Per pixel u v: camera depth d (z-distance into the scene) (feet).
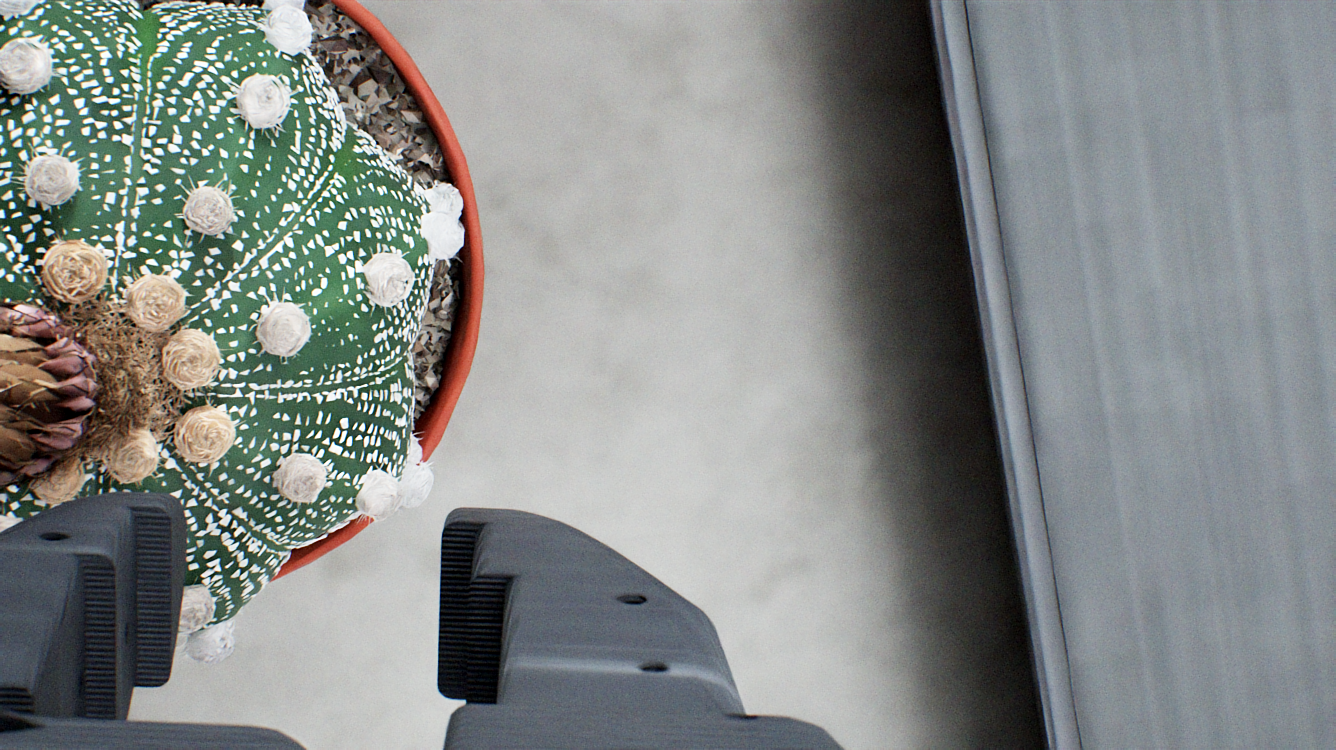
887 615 1.078
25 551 0.696
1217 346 0.973
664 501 1.065
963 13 0.953
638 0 1.012
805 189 1.032
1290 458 0.985
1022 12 0.941
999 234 0.975
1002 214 0.960
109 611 0.700
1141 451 0.984
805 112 1.024
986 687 1.087
